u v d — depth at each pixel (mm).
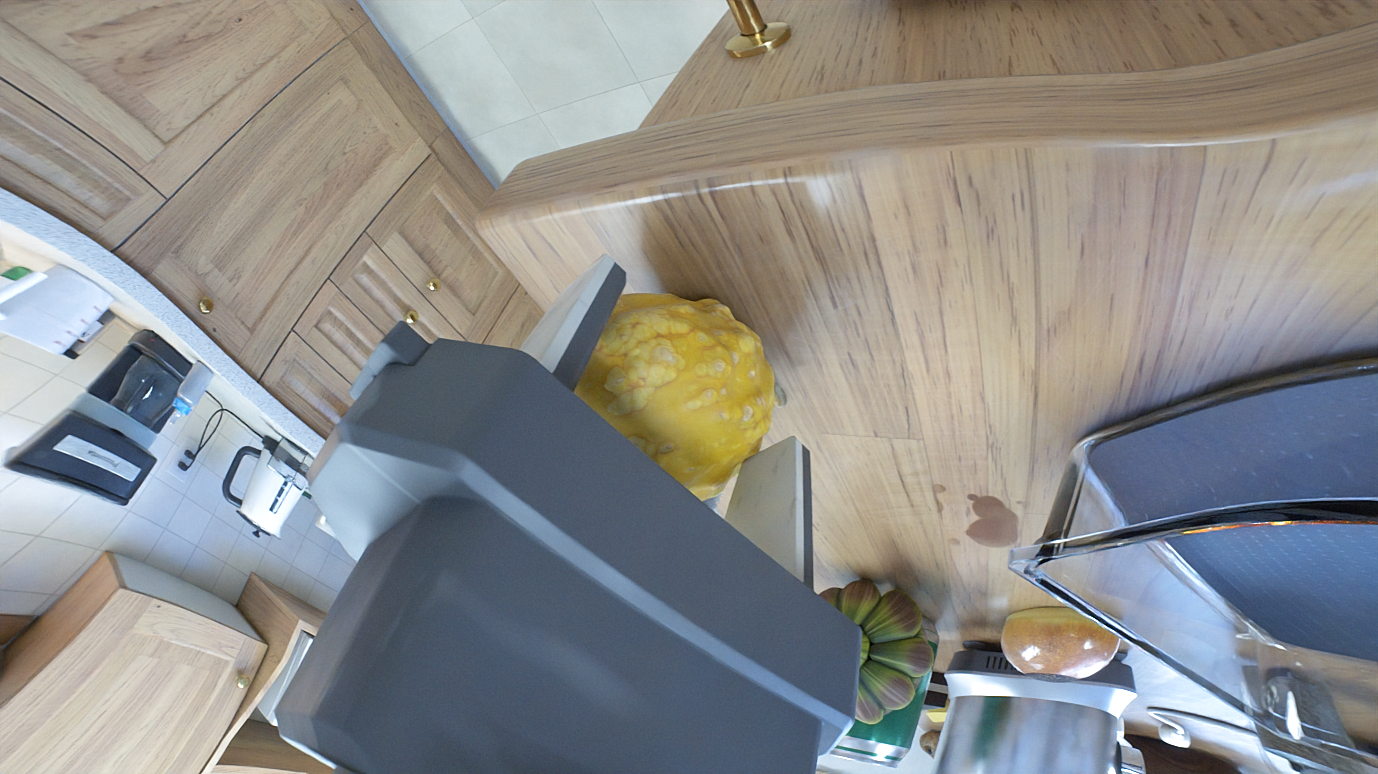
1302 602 210
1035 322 153
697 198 163
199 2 823
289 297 1079
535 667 69
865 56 207
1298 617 223
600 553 83
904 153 130
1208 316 122
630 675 78
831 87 200
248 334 997
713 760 79
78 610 931
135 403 873
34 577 995
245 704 1093
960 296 157
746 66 242
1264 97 91
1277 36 125
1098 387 162
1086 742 355
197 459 1290
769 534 149
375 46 1242
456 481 75
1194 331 128
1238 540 188
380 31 1242
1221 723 464
